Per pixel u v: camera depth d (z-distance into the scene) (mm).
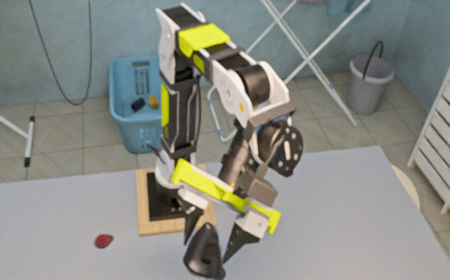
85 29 2516
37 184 1128
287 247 1045
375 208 1151
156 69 2732
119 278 957
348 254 1043
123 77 2699
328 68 3159
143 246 1019
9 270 952
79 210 1079
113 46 2625
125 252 1004
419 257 1052
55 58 2576
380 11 2973
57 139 2507
